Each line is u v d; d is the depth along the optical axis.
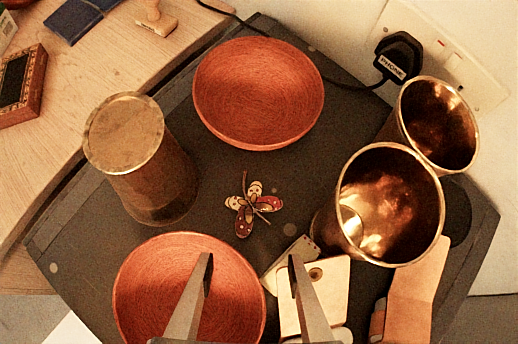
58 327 0.382
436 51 0.256
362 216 0.305
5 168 0.321
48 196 0.339
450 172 0.204
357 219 0.310
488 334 0.413
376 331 0.251
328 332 0.126
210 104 0.312
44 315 0.872
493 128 0.275
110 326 0.257
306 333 0.130
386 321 0.250
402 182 0.232
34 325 0.851
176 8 0.419
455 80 0.265
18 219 0.305
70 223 0.284
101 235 0.285
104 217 0.291
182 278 0.272
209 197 0.308
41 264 0.266
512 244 0.361
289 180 0.320
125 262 0.230
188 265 0.271
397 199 0.245
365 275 0.296
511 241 0.359
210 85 0.314
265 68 0.334
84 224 0.286
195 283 0.163
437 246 0.277
